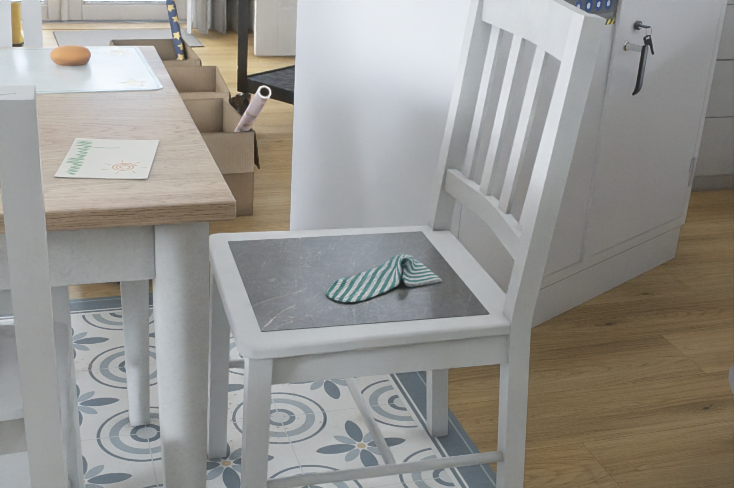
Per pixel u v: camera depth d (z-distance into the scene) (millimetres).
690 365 2391
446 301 1585
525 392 1591
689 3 2568
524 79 2152
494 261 2294
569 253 2531
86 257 1147
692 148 2848
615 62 2381
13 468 1125
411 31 2078
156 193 1124
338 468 1928
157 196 1116
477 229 2204
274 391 2170
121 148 1260
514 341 1546
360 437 2029
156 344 1246
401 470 1594
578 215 2503
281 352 1428
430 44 2050
